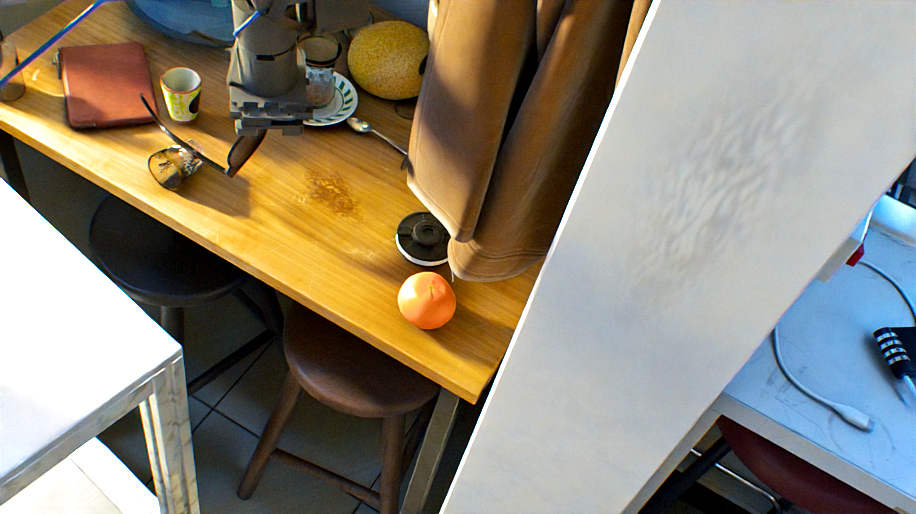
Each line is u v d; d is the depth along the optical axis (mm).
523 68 728
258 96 879
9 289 960
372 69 1172
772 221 555
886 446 751
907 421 772
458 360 975
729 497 1673
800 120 501
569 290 689
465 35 677
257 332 1807
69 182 1612
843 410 758
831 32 461
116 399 915
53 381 905
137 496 1411
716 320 633
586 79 705
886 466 739
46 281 974
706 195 566
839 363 798
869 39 454
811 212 537
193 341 1767
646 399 730
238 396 1713
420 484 1209
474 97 703
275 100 879
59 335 938
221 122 1128
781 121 507
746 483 1527
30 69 1122
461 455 1723
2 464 845
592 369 739
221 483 1602
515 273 874
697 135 541
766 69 491
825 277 699
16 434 865
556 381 774
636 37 585
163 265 1341
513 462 899
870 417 767
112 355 935
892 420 769
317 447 1678
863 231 670
